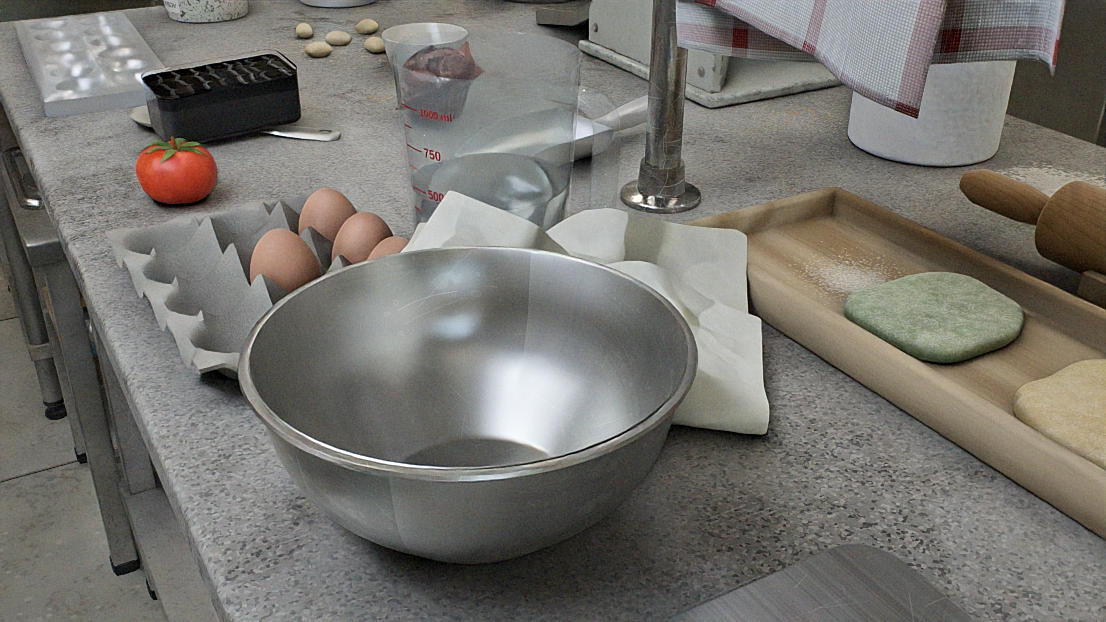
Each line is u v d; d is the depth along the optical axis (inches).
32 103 41.68
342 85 44.10
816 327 25.21
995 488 21.16
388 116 40.71
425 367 22.63
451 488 16.03
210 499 20.64
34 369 92.27
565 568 19.05
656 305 20.55
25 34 47.94
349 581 18.71
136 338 25.97
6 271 93.50
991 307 25.73
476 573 18.92
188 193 32.41
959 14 18.88
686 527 20.05
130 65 44.70
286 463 17.68
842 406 23.66
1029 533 19.99
